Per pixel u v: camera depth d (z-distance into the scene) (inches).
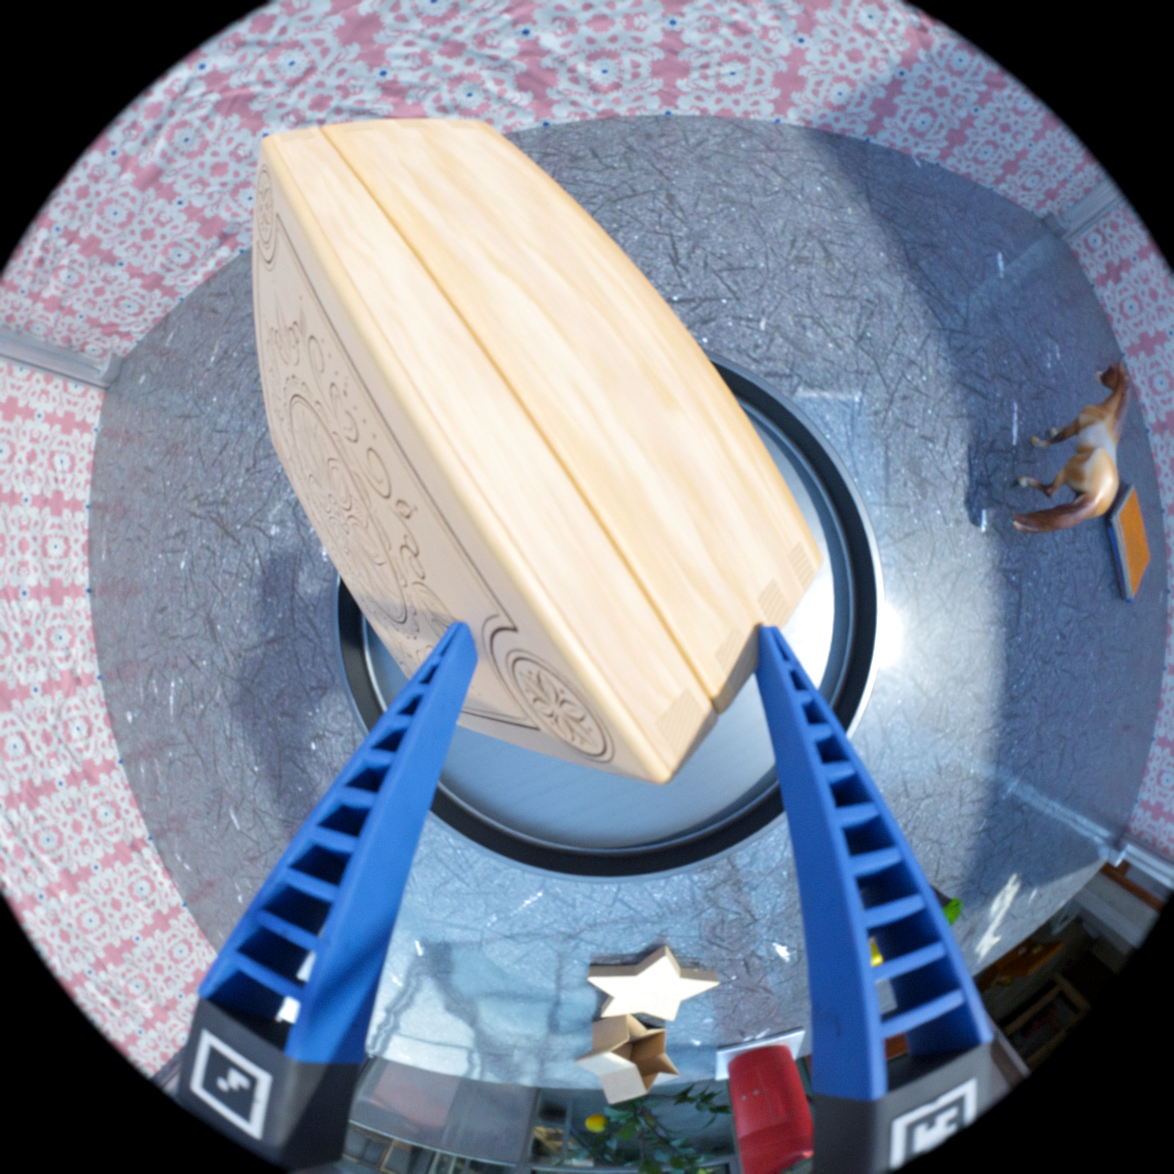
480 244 2.97
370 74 6.33
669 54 7.60
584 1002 12.50
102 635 14.57
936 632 11.34
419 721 2.74
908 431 11.30
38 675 9.30
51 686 10.26
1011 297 10.36
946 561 11.27
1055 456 10.52
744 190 11.47
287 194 2.08
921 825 11.38
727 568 3.55
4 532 7.02
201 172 6.66
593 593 2.81
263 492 13.06
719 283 11.71
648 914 12.23
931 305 10.97
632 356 3.55
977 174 9.16
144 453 13.91
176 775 14.03
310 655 12.96
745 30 5.44
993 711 11.09
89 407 13.52
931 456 11.24
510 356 2.87
